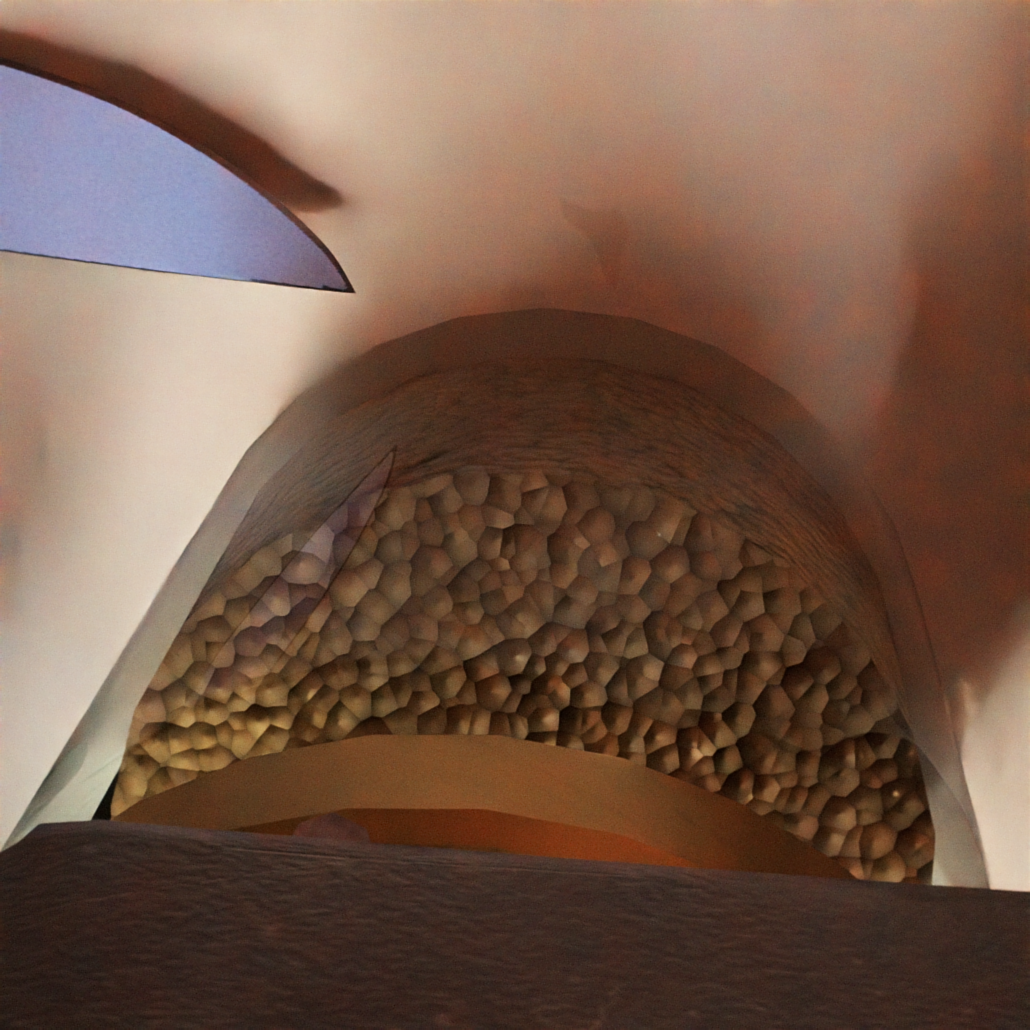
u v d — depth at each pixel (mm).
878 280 237
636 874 61
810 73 232
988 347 238
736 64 232
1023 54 230
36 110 227
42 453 248
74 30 235
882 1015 54
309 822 64
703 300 239
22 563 251
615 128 235
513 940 56
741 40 231
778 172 235
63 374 245
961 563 244
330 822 64
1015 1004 55
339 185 238
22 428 247
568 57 233
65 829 61
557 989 54
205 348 243
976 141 233
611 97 234
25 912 56
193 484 247
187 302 242
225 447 246
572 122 235
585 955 56
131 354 244
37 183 229
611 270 238
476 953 56
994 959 57
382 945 55
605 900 59
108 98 227
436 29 233
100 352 244
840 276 237
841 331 239
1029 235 235
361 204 238
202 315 242
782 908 59
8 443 248
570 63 233
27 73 227
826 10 230
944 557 244
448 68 234
